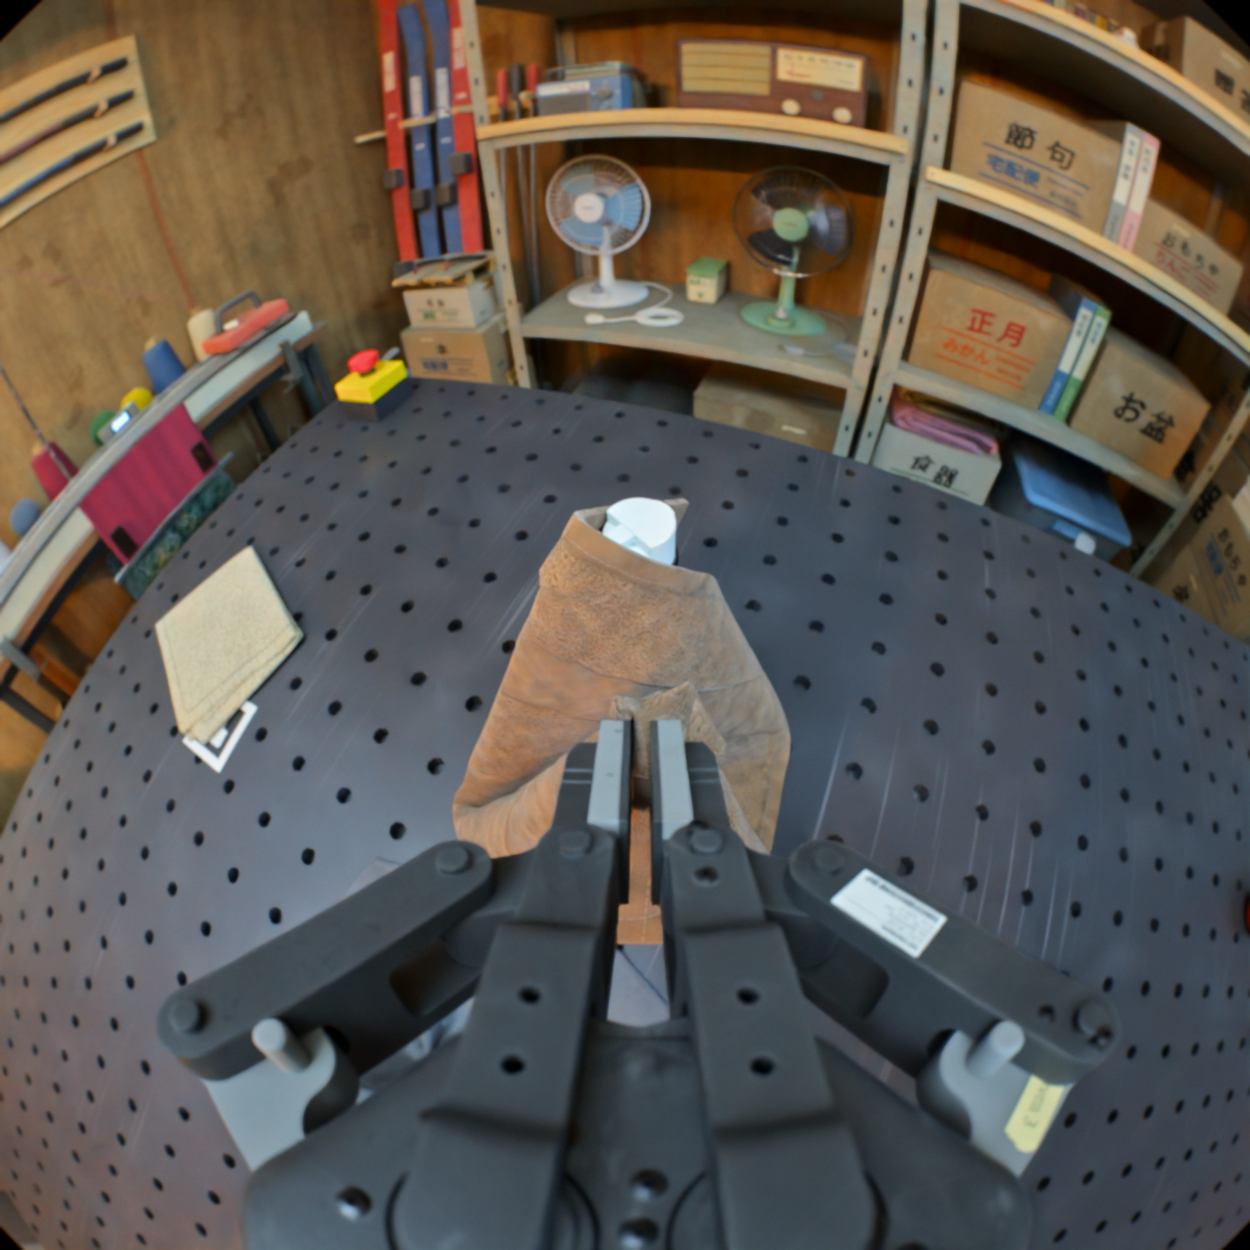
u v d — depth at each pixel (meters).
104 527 0.573
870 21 0.494
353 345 1.467
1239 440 0.581
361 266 1.330
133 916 0.249
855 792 0.307
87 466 0.574
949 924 0.055
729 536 0.437
